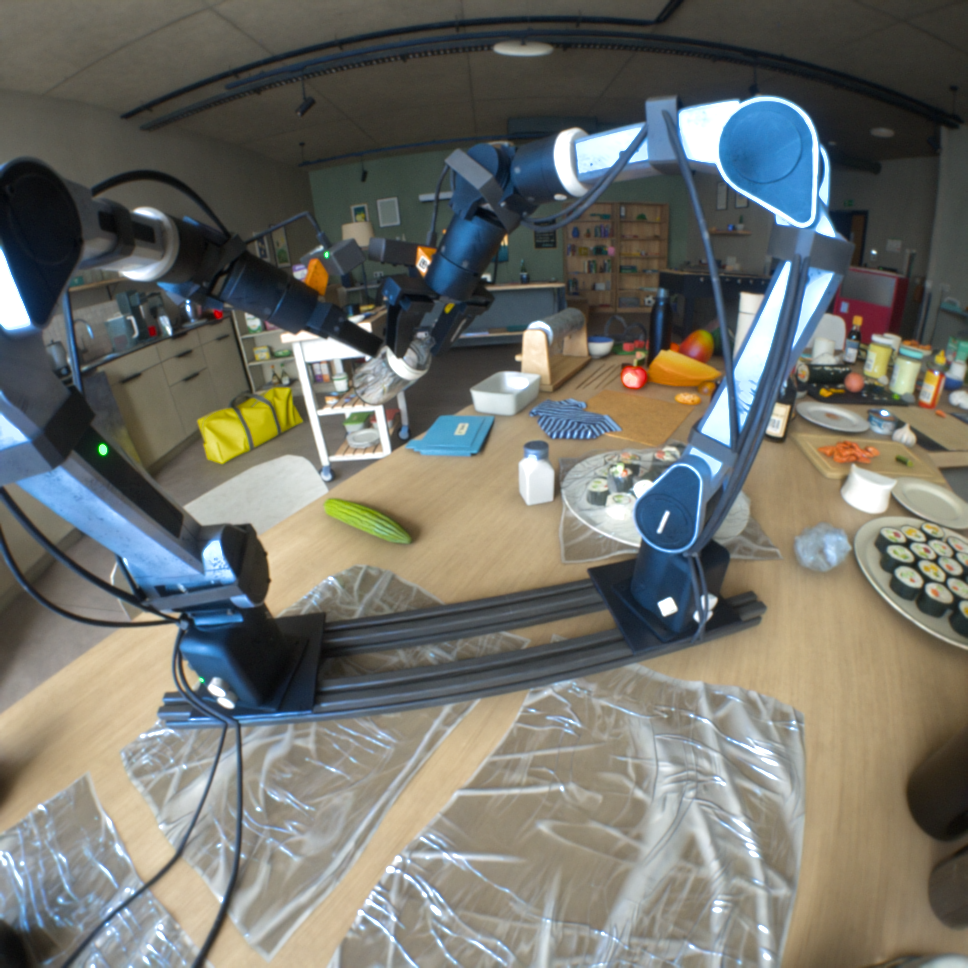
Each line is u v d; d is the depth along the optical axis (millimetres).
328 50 2419
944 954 65
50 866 208
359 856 263
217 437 2697
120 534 223
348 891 239
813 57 2107
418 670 386
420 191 6533
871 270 3023
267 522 777
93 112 2095
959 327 3289
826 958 146
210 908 215
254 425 2877
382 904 231
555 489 712
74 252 148
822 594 441
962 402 903
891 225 4537
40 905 175
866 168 4452
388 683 379
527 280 4007
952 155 2359
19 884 183
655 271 6794
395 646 441
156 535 236
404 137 5194
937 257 2957
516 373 4025
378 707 370
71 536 1985
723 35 2146
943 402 973
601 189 273
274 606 515
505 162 330
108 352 2737
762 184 192
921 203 3844
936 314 3270
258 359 3906
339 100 3494
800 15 1597
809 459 728
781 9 1599
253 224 4796
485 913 224
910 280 4452
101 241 191
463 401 3420
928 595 363
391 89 3418
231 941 196
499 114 4506
